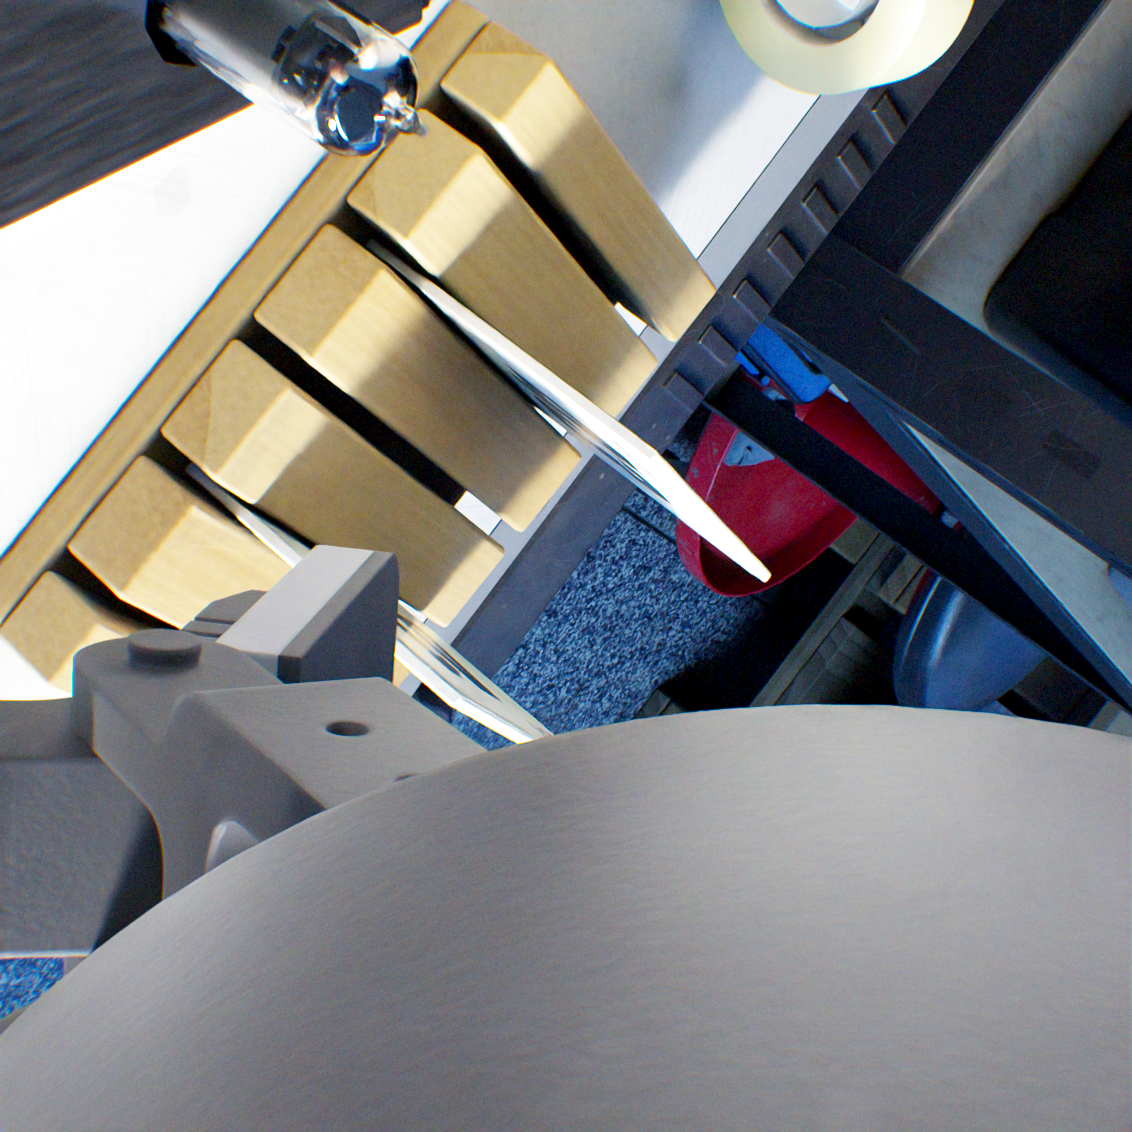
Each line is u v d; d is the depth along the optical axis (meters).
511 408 0.464
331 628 0.163
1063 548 1.116
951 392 0.760
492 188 0.412
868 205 0.791
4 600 0.411
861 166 0.578
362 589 0.174
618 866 0.052
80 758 0.142
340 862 0.059
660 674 2.420
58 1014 0.060
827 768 0.058
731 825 0.054
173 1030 0.051
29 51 0.292
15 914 0.143
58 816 0.142
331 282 0.406
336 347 0.405
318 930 0.054
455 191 0.404
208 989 0.053
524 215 0.425
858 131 0.569
